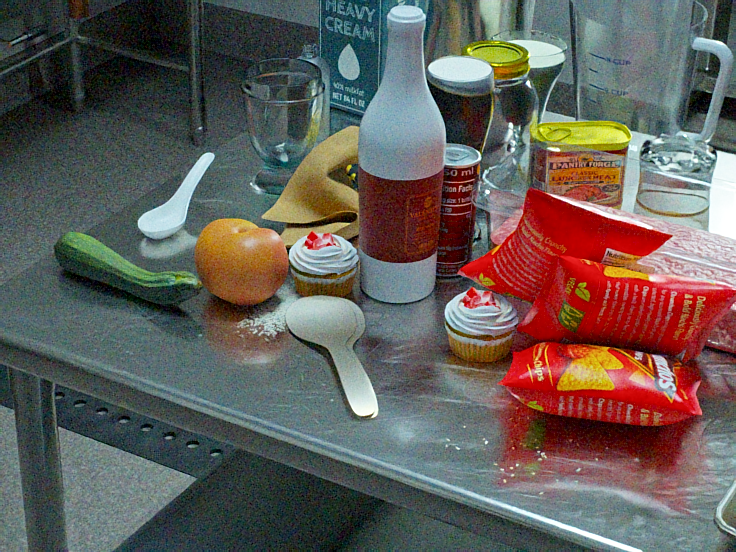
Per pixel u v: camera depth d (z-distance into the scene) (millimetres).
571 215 1422
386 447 1379
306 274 1578
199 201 1773
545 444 1387
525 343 1529
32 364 1521
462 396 1449
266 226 1725
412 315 1570
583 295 1390
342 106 1991
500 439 1392
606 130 1760
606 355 1387
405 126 1500
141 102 4313
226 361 1492
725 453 1381
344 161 1705
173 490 2843
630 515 1304
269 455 1414
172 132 4150
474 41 1826
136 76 4467
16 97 4274
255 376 1471
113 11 4542
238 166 1851
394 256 1560
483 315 1476
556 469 1356
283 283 1620
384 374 1478
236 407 1427
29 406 1599
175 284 1548
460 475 1346
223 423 1426
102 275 1592
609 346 1439
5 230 3671
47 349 1508
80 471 2886
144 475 2880
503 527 1315
